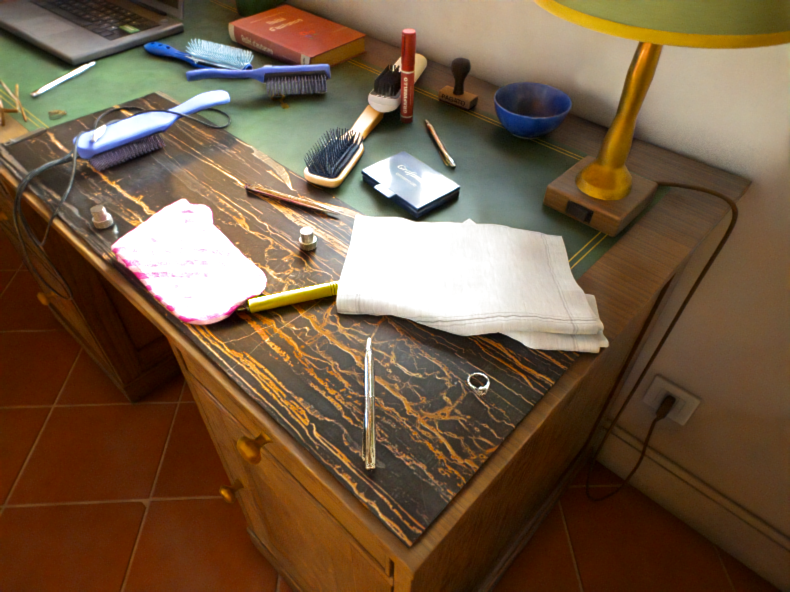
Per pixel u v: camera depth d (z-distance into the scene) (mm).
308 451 453
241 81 933
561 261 617
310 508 629
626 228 670
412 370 510
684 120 780
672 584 1112
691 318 938
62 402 1384
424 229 651
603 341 529
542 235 650
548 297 558
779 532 1049
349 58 1003
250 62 986
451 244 630
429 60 1009
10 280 1685
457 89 869
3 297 1633
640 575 1122
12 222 1131
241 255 608
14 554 1133
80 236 640
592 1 457
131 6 1113
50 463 1270
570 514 1204
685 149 800
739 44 433
